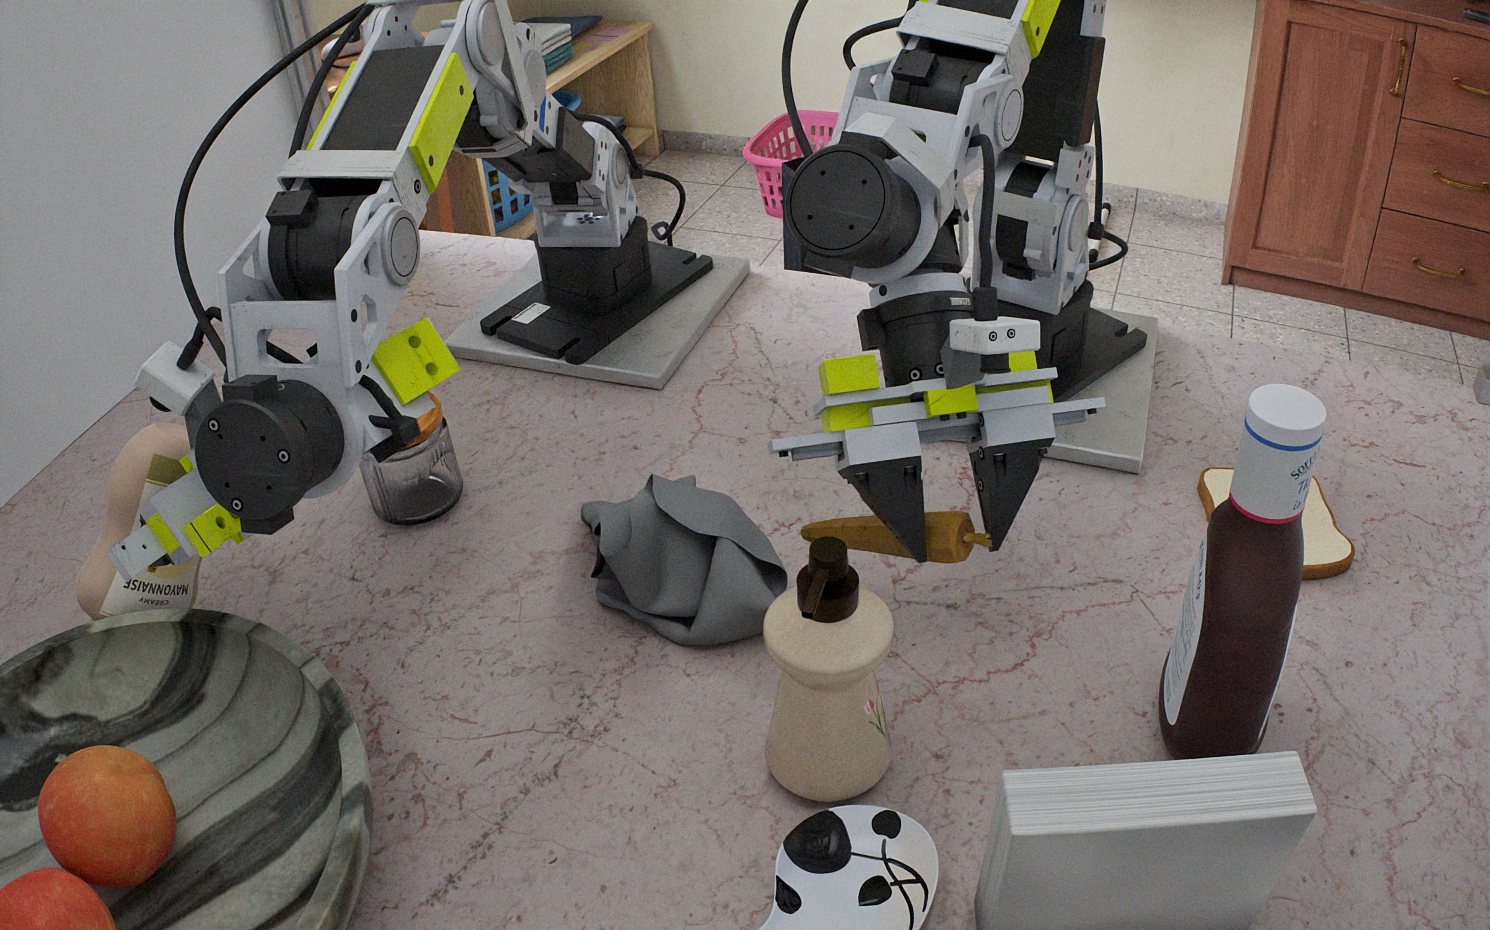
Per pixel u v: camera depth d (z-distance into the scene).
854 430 0.624
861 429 0.624
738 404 0.944
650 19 3.286
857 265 0.606
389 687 0.720
